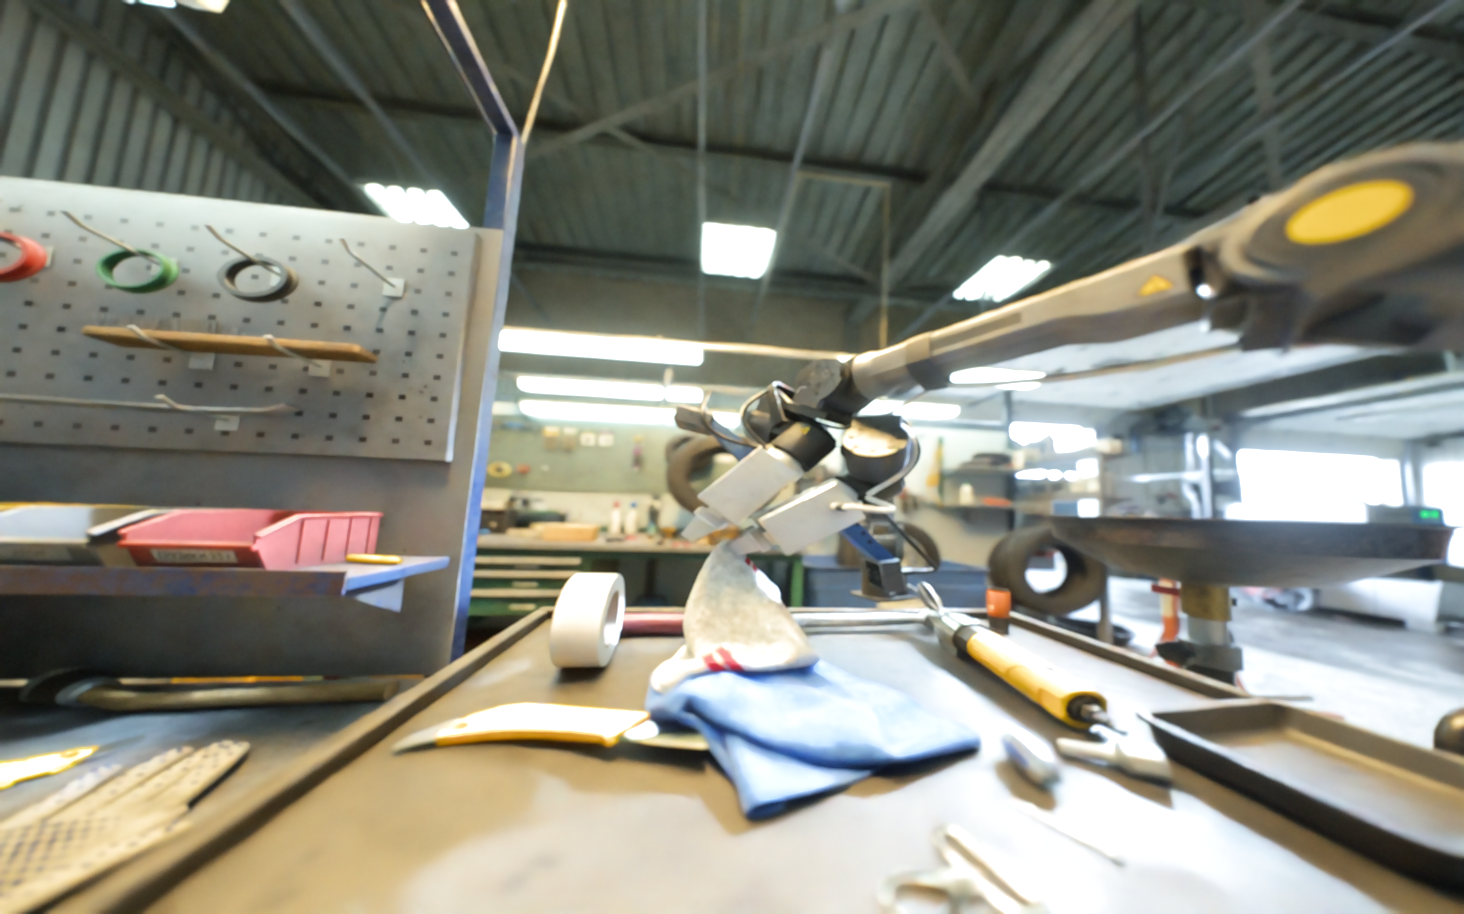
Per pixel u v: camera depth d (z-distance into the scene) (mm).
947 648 431
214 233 401
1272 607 3611
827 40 1839
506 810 190
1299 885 164
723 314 5194
